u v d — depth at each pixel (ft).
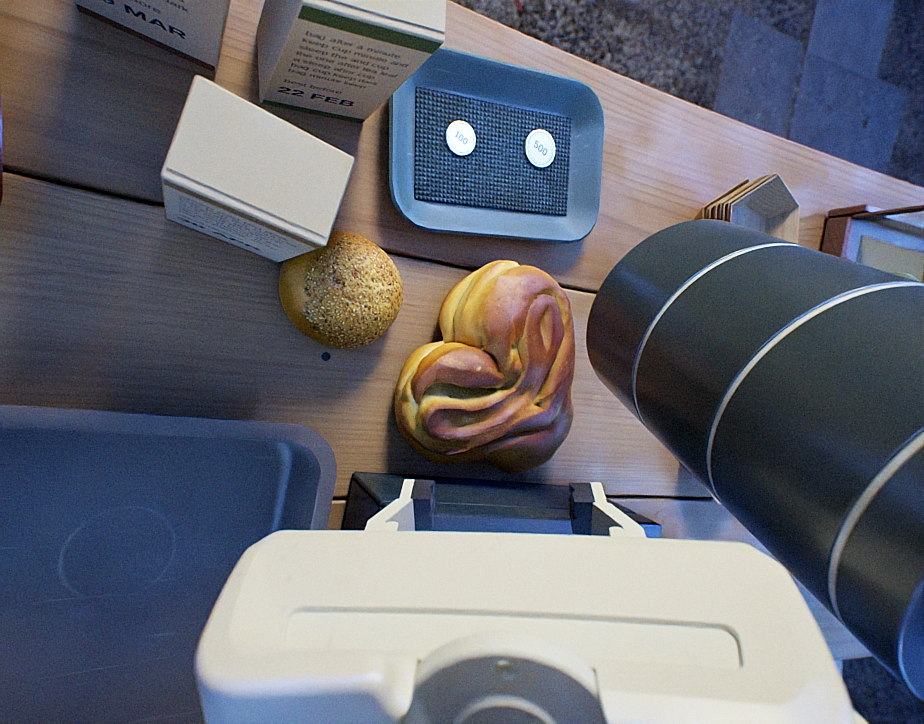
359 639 0.609
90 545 1.036
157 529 1.079
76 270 1.001
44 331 0.990
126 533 1.058
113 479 1.041
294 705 0.532
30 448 0.987
